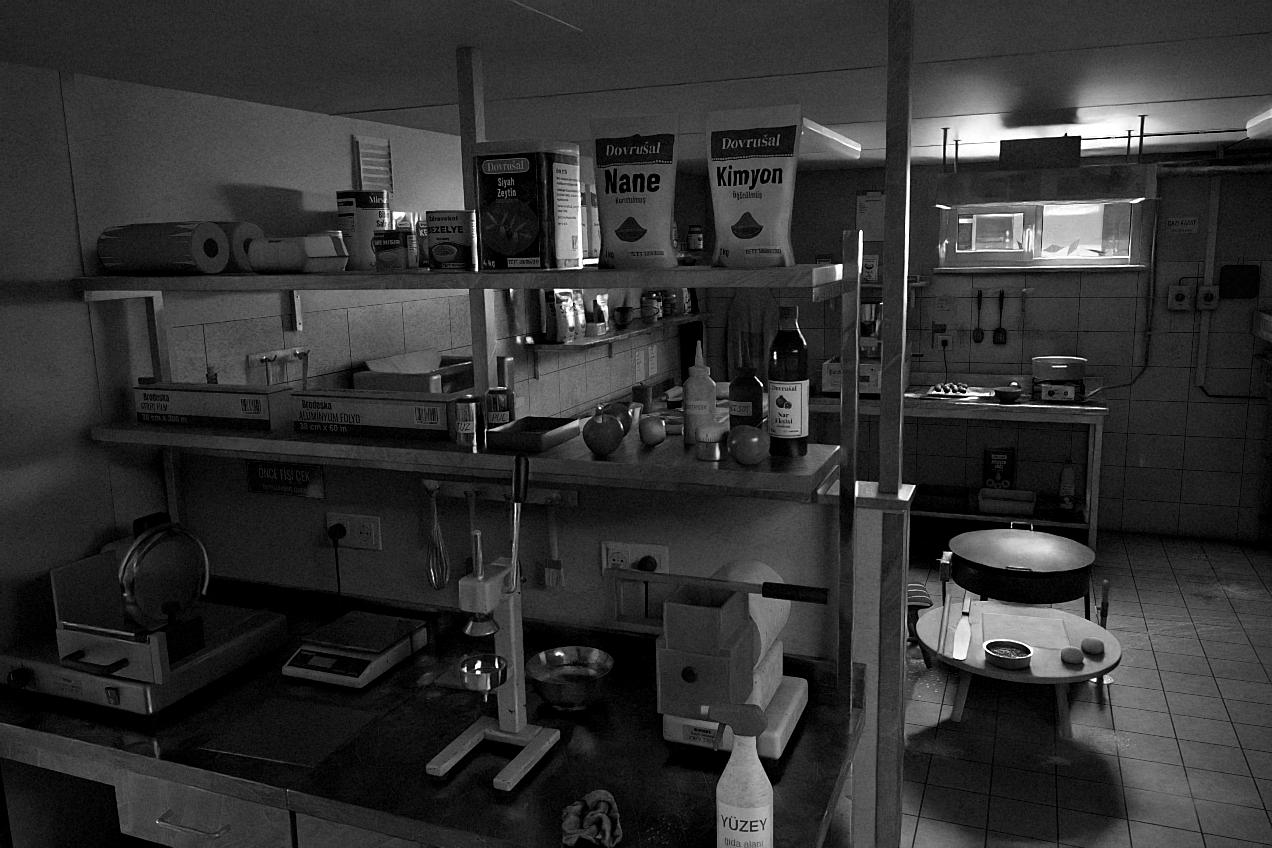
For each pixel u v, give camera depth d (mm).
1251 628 4429
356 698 2036
